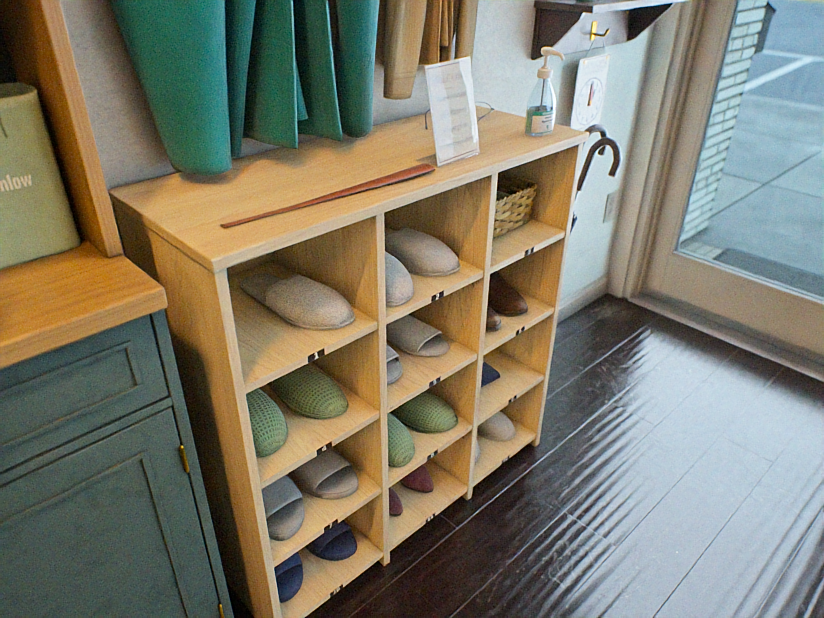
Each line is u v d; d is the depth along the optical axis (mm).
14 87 875
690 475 1767
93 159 832
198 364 1061
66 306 786
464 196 1296
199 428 1189
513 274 1678
